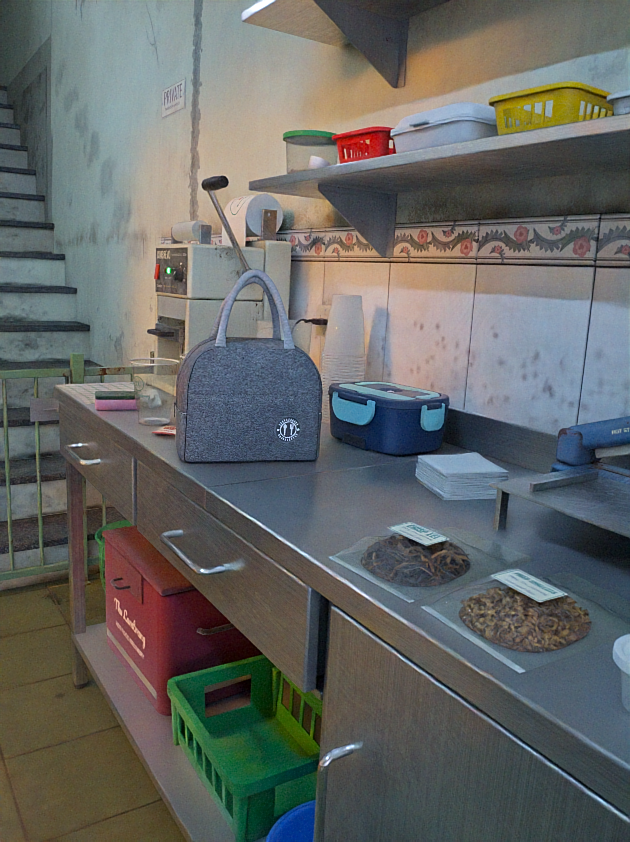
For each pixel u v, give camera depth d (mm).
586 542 838
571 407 1102
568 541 839
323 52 1608
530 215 1144
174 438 1259
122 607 1701
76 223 3539
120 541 1728
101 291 3233
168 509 1118
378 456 1204
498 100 934
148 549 1688
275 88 1801
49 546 2517
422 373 1396
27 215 4098
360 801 706
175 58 2341
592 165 976
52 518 2724
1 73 5148
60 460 2914
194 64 2212
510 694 521
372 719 679
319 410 1133
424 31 1322
